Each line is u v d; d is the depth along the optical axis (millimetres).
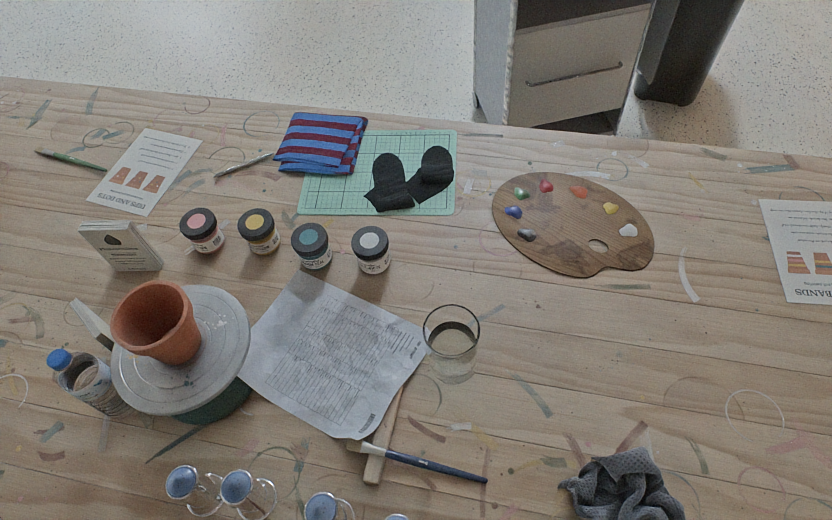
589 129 2017
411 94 2358
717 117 2161
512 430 816
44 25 2835
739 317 887
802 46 2348
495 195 1051
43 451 849
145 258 983
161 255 1035
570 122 2043
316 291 968
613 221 1000
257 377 877
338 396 862
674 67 2062
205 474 809
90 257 1045
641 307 908
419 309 936
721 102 2204
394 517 682
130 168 1162
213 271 1007
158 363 791
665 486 760
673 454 782
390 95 2364
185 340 748
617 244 973
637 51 1732
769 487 751
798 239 955
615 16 1609
